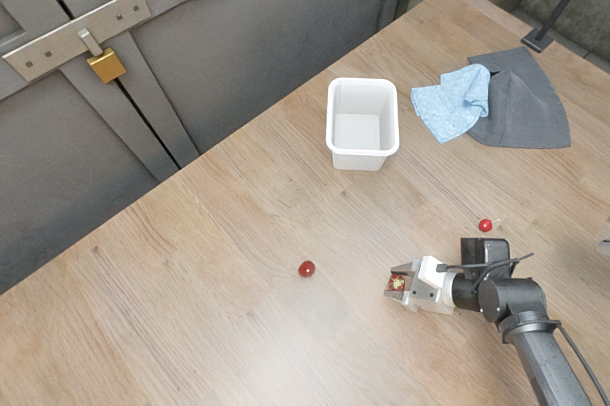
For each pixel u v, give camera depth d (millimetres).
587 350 622
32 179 677
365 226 718
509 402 590
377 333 635
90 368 613
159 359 619
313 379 605
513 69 874
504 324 411
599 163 776
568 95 853
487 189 751
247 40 801
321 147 796
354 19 1023
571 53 909
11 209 692
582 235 709
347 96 784
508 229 714
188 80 766
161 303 658
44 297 663
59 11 501
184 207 737
